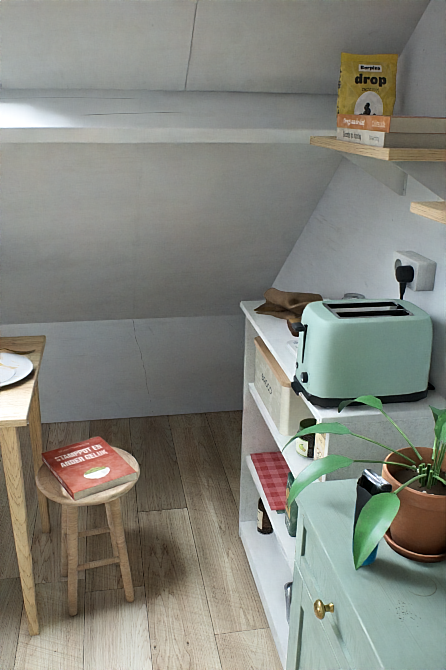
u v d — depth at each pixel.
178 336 3.042
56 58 1.366
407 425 1.296
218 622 1.904
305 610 1.194
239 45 1.385
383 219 1.603
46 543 2.234
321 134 1.549
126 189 1.899
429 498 0.938
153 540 2.263
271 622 1.863
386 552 1.023
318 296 1.895
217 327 3.062
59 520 2.360
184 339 3.053
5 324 2.870
